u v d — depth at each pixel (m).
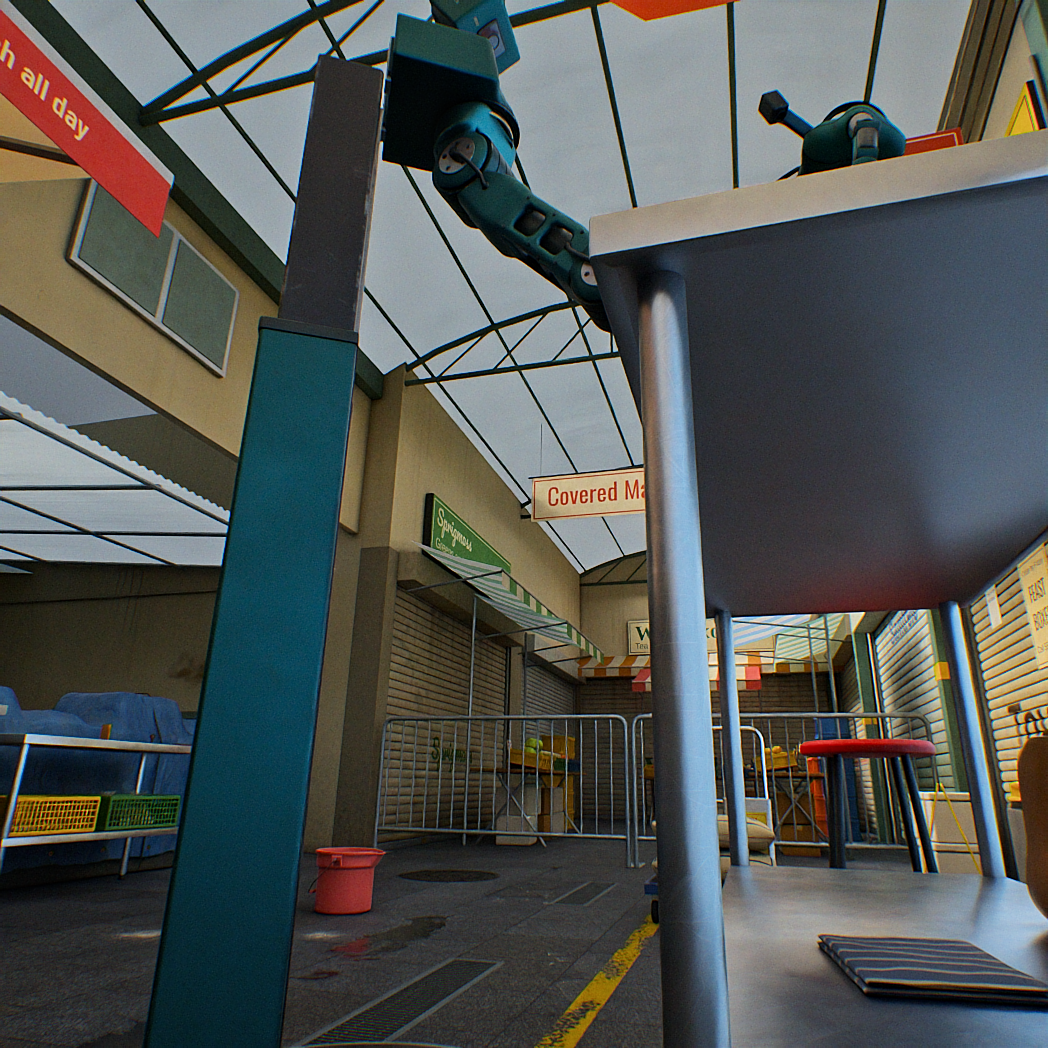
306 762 0.696
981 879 1.327
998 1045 0.457
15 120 2.192
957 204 0.496
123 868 4.278
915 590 1.457
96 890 3.862
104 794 4.163
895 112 4.640
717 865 0.435
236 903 0.644
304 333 0.832
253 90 4.306
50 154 2.160
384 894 3.921
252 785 0.676
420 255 6.379
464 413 8.697
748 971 0.631
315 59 4.696
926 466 0.901
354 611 6.735
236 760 0.679
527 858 5.966
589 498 7.755
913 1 4.000
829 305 0.605
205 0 4.242
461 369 7.954
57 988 2.074
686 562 0.490
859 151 0.601
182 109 4.438
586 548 13.861
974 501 1.006
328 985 2.160
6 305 3.719
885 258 0.550
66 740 3.502
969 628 5.103
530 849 6.794
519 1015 1.914
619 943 2.813
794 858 6.388
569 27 4.662
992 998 0.545
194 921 0.632
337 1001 2.005
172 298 4.790
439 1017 1.886
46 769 4.043
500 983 2.218
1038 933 0.825
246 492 0.760
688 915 0.420
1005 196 0.489
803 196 0.518
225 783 0.671
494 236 1.034
